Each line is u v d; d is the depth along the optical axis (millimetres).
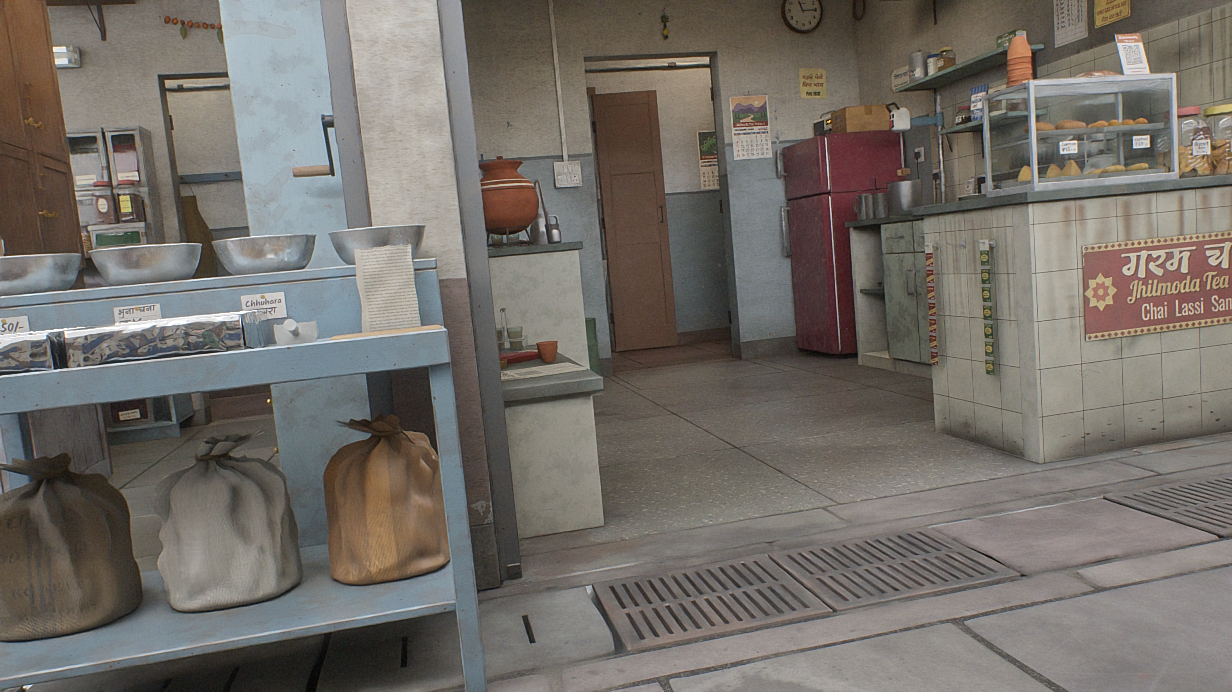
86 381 1387
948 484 2618
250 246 1720
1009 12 4439
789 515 2465
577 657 1708
